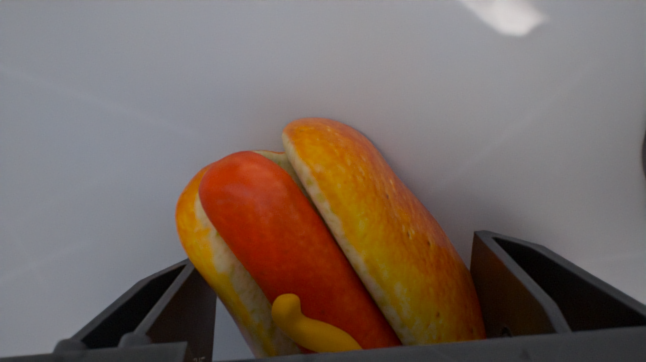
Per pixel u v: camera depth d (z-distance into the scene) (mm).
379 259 94
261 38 123
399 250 97
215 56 125
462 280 113
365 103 127
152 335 84
